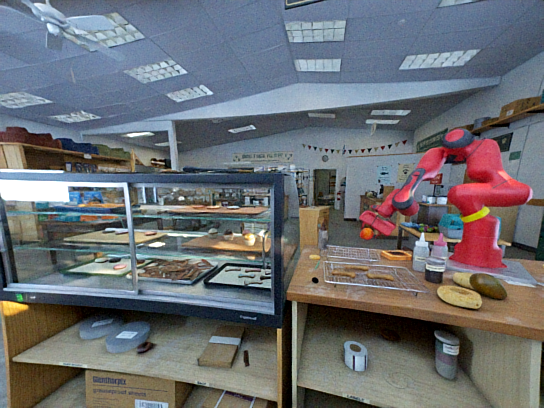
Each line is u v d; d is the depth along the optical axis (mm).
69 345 1390
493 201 1147
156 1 3794
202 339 1369
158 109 7501
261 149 12496
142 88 6167
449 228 3093
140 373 1175
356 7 3979
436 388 1007
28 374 1410
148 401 1313
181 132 10061
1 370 1898
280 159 12323
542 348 1128
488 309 834
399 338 1263
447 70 5649
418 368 1096
